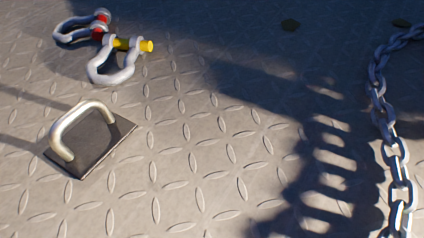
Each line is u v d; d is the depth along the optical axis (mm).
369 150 289
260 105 339
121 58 417
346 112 325
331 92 349
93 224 248
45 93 371
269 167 280
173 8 517
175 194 265
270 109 334
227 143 302
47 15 520
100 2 547
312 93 349
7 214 258
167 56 416
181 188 269
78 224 249
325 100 340
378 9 483
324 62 390
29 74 400
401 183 243
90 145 303
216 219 247
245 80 371
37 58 427
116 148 304
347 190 260
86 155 294
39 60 423
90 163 287
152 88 369
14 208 262
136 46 396
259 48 419
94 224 248
